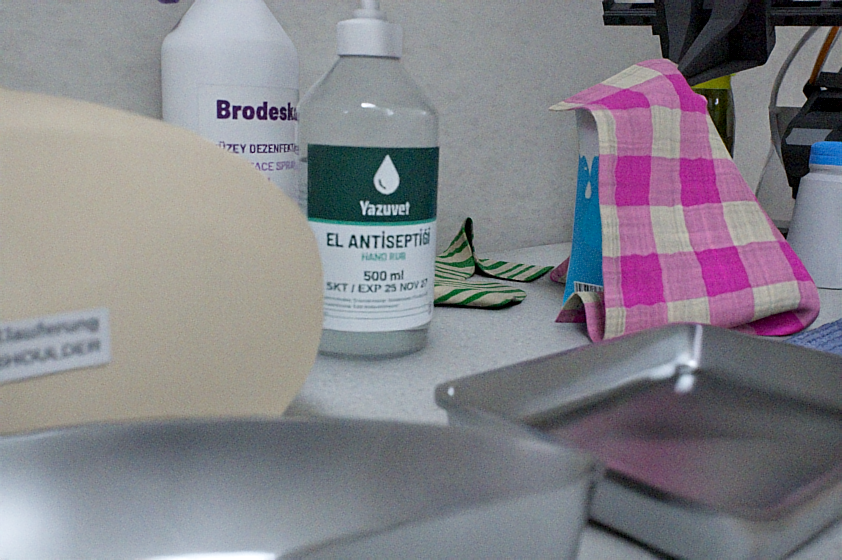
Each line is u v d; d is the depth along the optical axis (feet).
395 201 1.263
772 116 2.746
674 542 0.743
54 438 0.674
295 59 1.550
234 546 0.717
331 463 0.722
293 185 1.587
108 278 0.762
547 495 0.607
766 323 1.588
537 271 2.084
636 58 2.755
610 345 1.185
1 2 1.431
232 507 0.716
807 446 1.020
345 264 1.273
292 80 1.543
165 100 1.457
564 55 2.496
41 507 0.668
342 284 1.281
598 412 1.109
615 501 0.785
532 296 1.841
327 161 1.251
